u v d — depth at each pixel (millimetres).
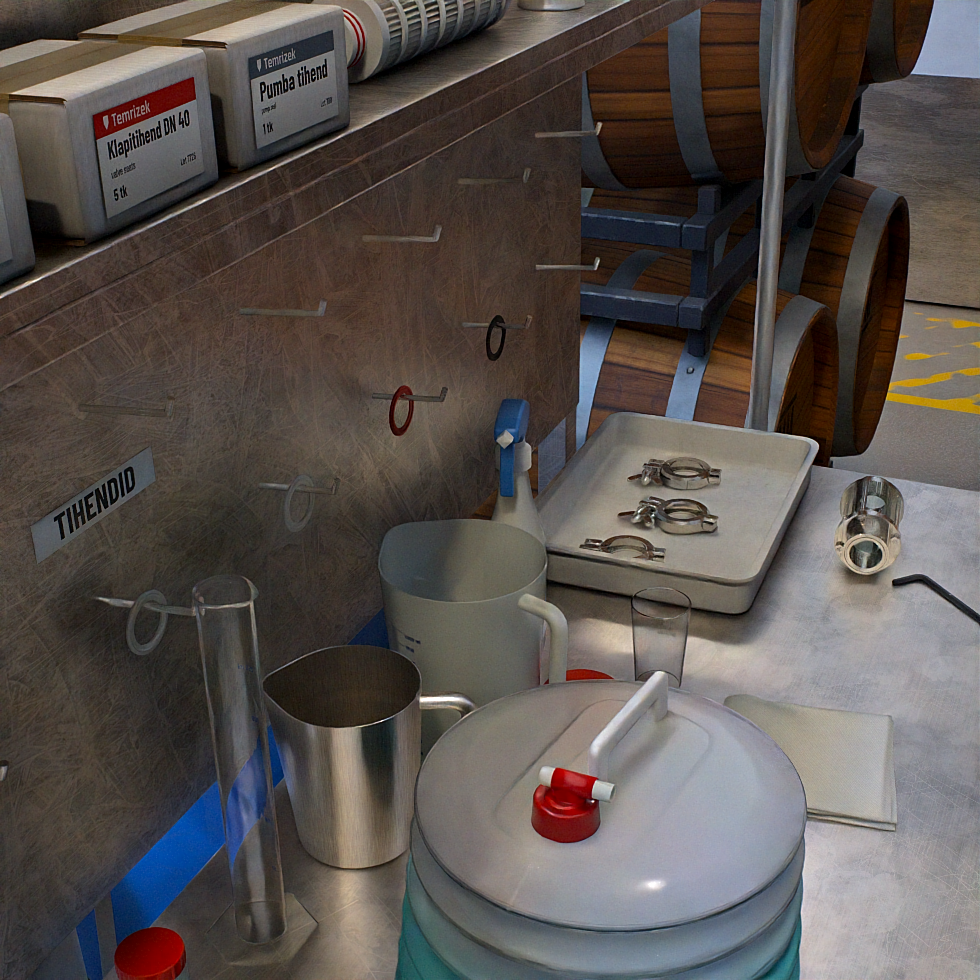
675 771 1016
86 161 778
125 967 1034
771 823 976
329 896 1216
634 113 2218
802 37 2313
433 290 1556
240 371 1242
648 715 1066
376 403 1480
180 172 861
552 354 1913
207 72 873
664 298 2393
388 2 1151
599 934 933
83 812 1145
